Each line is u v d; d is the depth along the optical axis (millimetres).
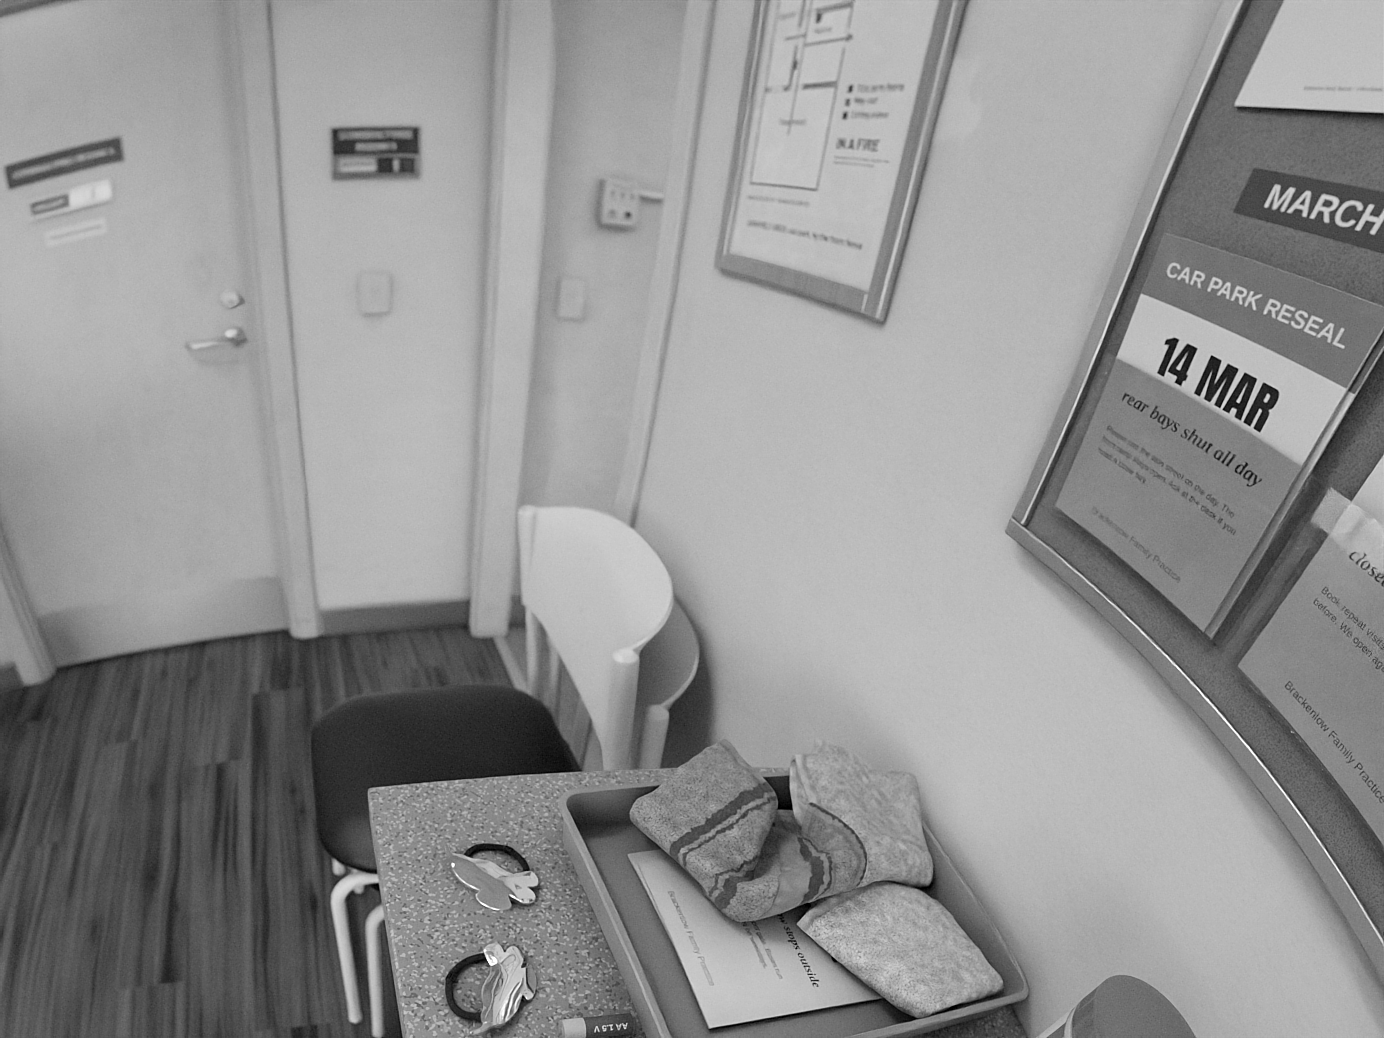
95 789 1880
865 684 590
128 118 781
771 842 521
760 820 495
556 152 957
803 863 503
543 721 1169
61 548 1832
